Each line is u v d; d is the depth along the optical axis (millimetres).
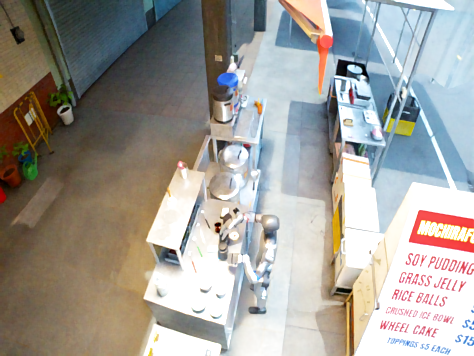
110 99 5540
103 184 3982
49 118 4883
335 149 4056
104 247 3287
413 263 1675
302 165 4140
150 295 2054
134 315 2746
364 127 3457
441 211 1517
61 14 4703
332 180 3850
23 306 2737
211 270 2197
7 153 3669
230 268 2206
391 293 1790
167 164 4222
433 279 1678
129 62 6661
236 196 2786
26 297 2806
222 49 3571
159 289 1965
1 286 2888
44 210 3660
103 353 2465
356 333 2125
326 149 4358
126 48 7208
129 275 3051
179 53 6806
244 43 7076
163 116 5035
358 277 2369
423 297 1742
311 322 2674
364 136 3339
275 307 2803
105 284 2965
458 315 1724
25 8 3965
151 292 2070
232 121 3254
